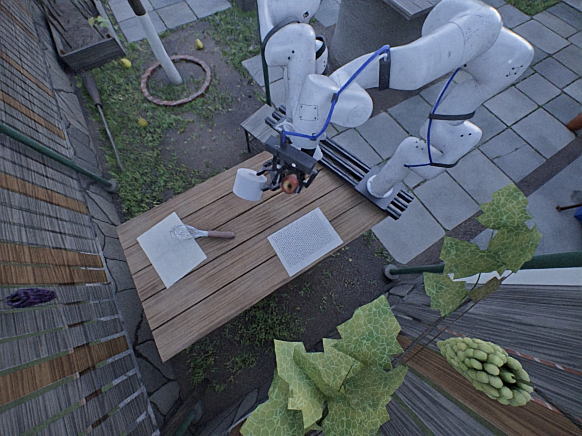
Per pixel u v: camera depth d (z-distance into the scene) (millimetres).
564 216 1725
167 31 2534
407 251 1624
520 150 1946
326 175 1005
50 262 998
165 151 1940
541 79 2268
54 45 2317
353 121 398
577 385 391
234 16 2637
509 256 506
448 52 350
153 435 1034
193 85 2226
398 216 902
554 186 1821
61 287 983
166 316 797
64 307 947
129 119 2070
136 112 2100
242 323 1456
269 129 1580
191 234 906
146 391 1097
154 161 1875
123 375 1120
